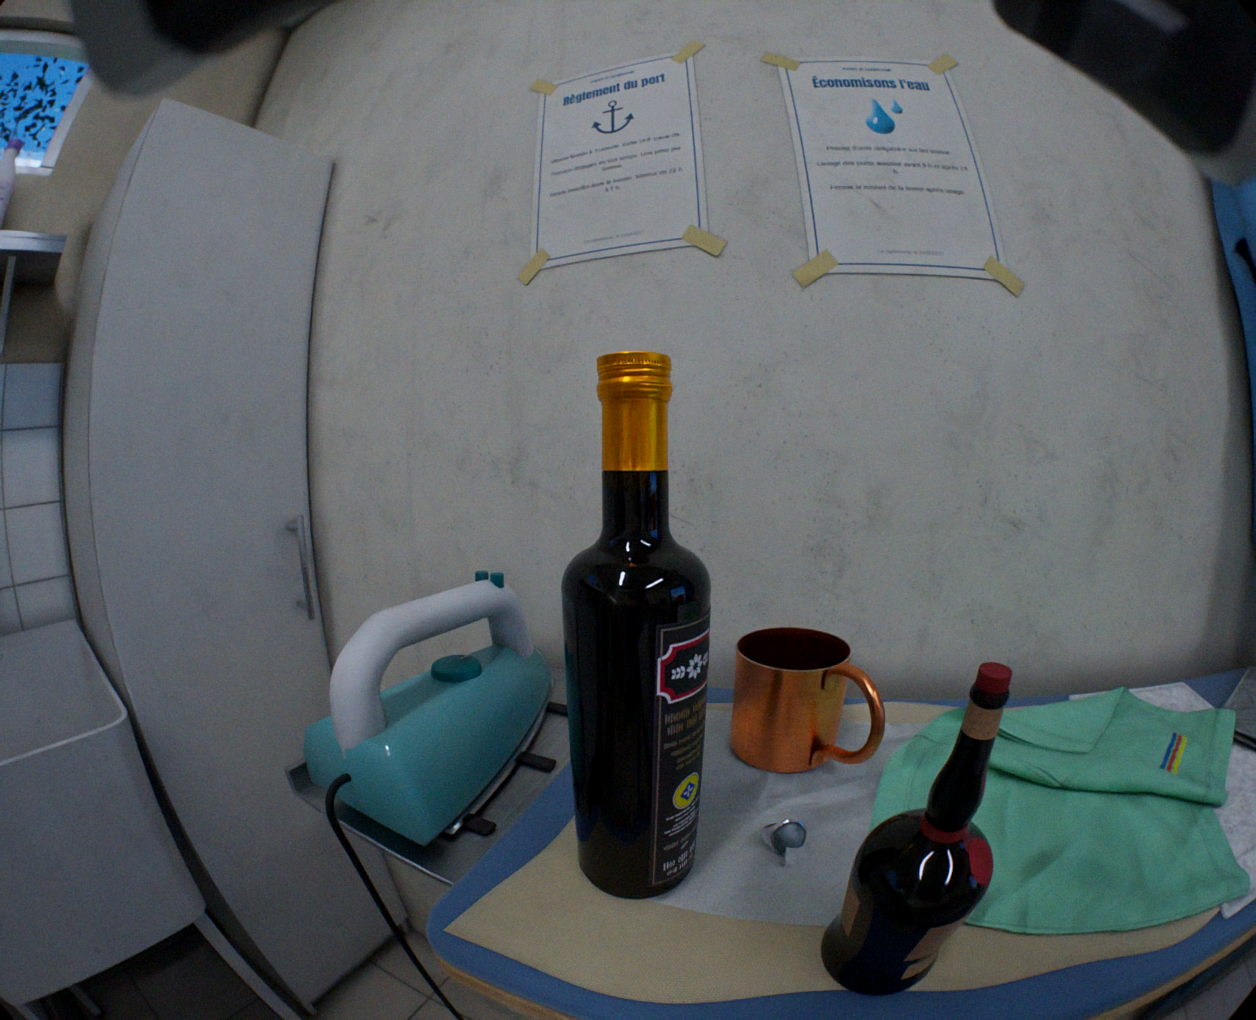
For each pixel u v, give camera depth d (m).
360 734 0.254
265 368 0.615
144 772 0.340
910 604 0.422
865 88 0.365
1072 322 0.326
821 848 0.232
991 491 0.383
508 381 0.555
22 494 0.433
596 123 0.480
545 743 0.400
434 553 0.622
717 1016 0.128
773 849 0.232
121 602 0.398
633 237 0.483
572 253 0.509
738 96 0.419
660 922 0.191
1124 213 0.269
